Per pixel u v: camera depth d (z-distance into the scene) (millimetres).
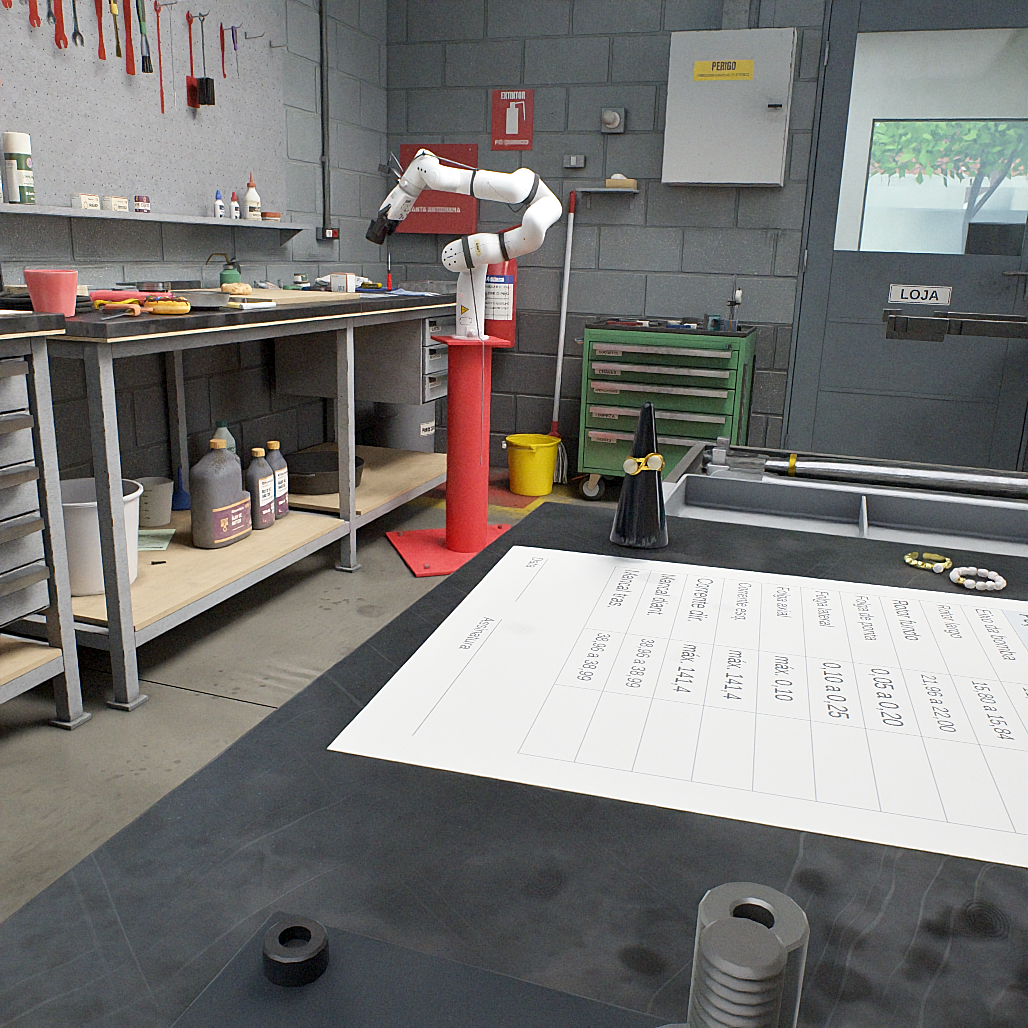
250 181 3410
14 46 2474
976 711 310
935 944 203
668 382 3869
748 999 82
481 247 2976
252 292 2952
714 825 244
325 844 231
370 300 3034
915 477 913
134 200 2872
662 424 3919
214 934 199
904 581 437
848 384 4115
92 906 206
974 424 3987
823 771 270
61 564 2000
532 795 255
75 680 2078
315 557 3280
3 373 1770
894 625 382
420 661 335
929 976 193
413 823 241
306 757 270
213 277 3412
